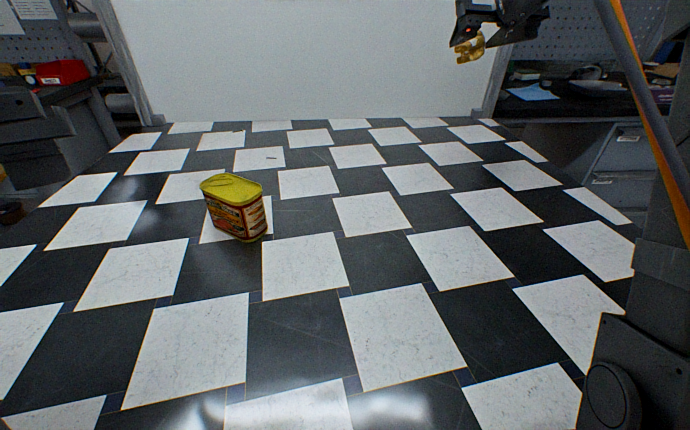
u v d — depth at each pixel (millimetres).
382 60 857
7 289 404
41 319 367
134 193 597
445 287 409
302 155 737
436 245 476
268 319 368
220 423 279
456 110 960
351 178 647
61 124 181
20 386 305
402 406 291
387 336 350
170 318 369
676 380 142
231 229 476
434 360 328
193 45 802
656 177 173
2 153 175
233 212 445
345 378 312
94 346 339
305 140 812
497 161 714
